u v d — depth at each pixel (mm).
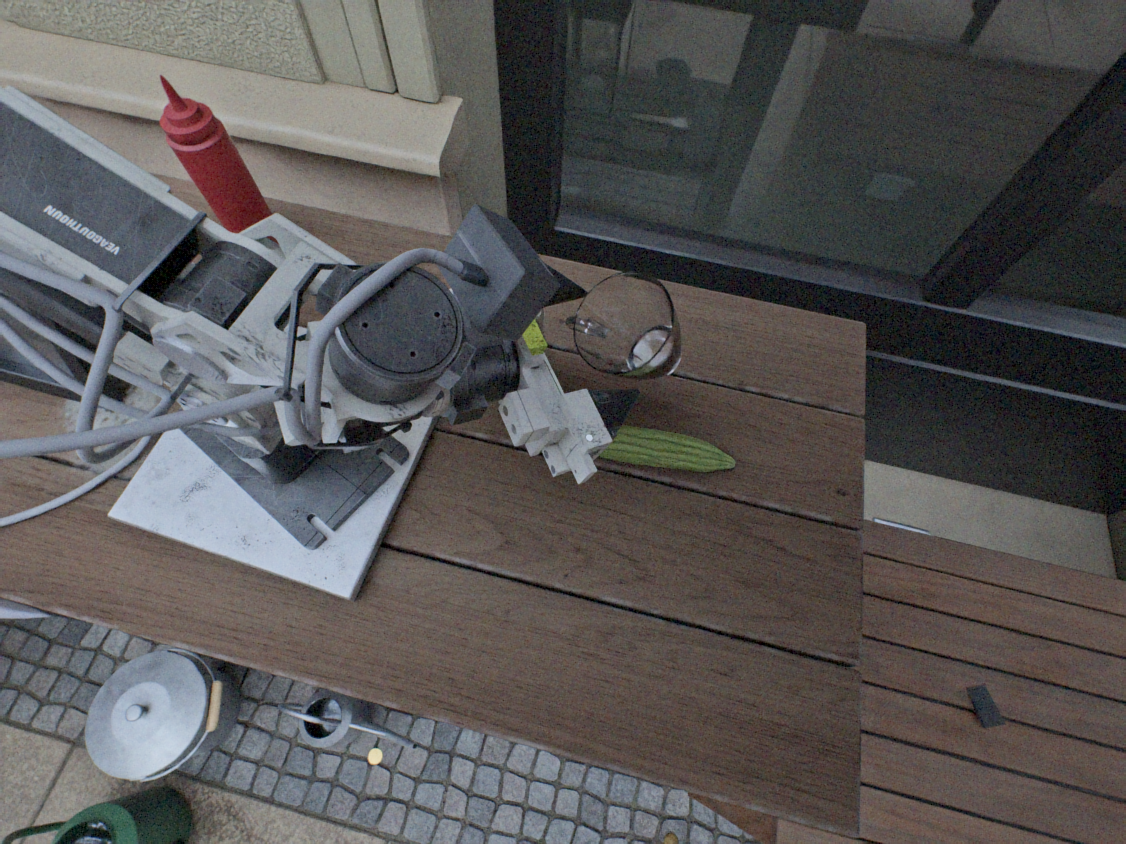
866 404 1362
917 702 832
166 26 667
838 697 501
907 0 1932
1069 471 1401
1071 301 1559
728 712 494
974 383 1204
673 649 515
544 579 539
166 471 557
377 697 492
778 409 625
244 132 683
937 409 1312
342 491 543
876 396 1325
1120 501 1478
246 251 326
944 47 2024
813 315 682
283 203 737
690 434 609
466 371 363
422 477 580
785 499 580
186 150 558
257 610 520
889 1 1946
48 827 1098
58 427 593
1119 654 870
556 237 1126
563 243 1136
